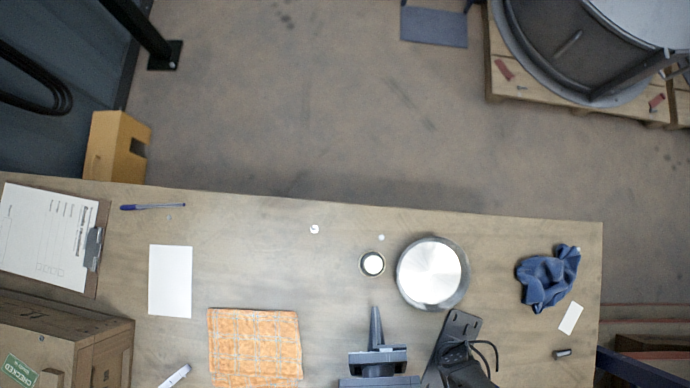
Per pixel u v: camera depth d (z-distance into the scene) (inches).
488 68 66.69
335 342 27.73
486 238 29.05
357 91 68.05
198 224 28.95
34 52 42.85
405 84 68.39
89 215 28.72
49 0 43.89
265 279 28.39
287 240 28.86
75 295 27.84
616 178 66.29
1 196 29.01
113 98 62.99
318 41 69.54
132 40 65.75
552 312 28.17
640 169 66.66
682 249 64.23
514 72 64.49
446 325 27.61
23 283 27.86
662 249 64.21
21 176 29.33
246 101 67.55
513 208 65.15
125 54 64.37
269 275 28.44
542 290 26.80
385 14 70.65
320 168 65.81
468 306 28.23
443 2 71.35
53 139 48.74
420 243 28.46
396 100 67.88
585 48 52.58
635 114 63.81
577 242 29.06
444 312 28.15
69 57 49.86
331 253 28.76
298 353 26.90
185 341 27.52
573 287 28.48
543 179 66.04
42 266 27.95
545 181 65.98
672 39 44.42
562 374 27.36
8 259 27.97
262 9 70.58
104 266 28.28
